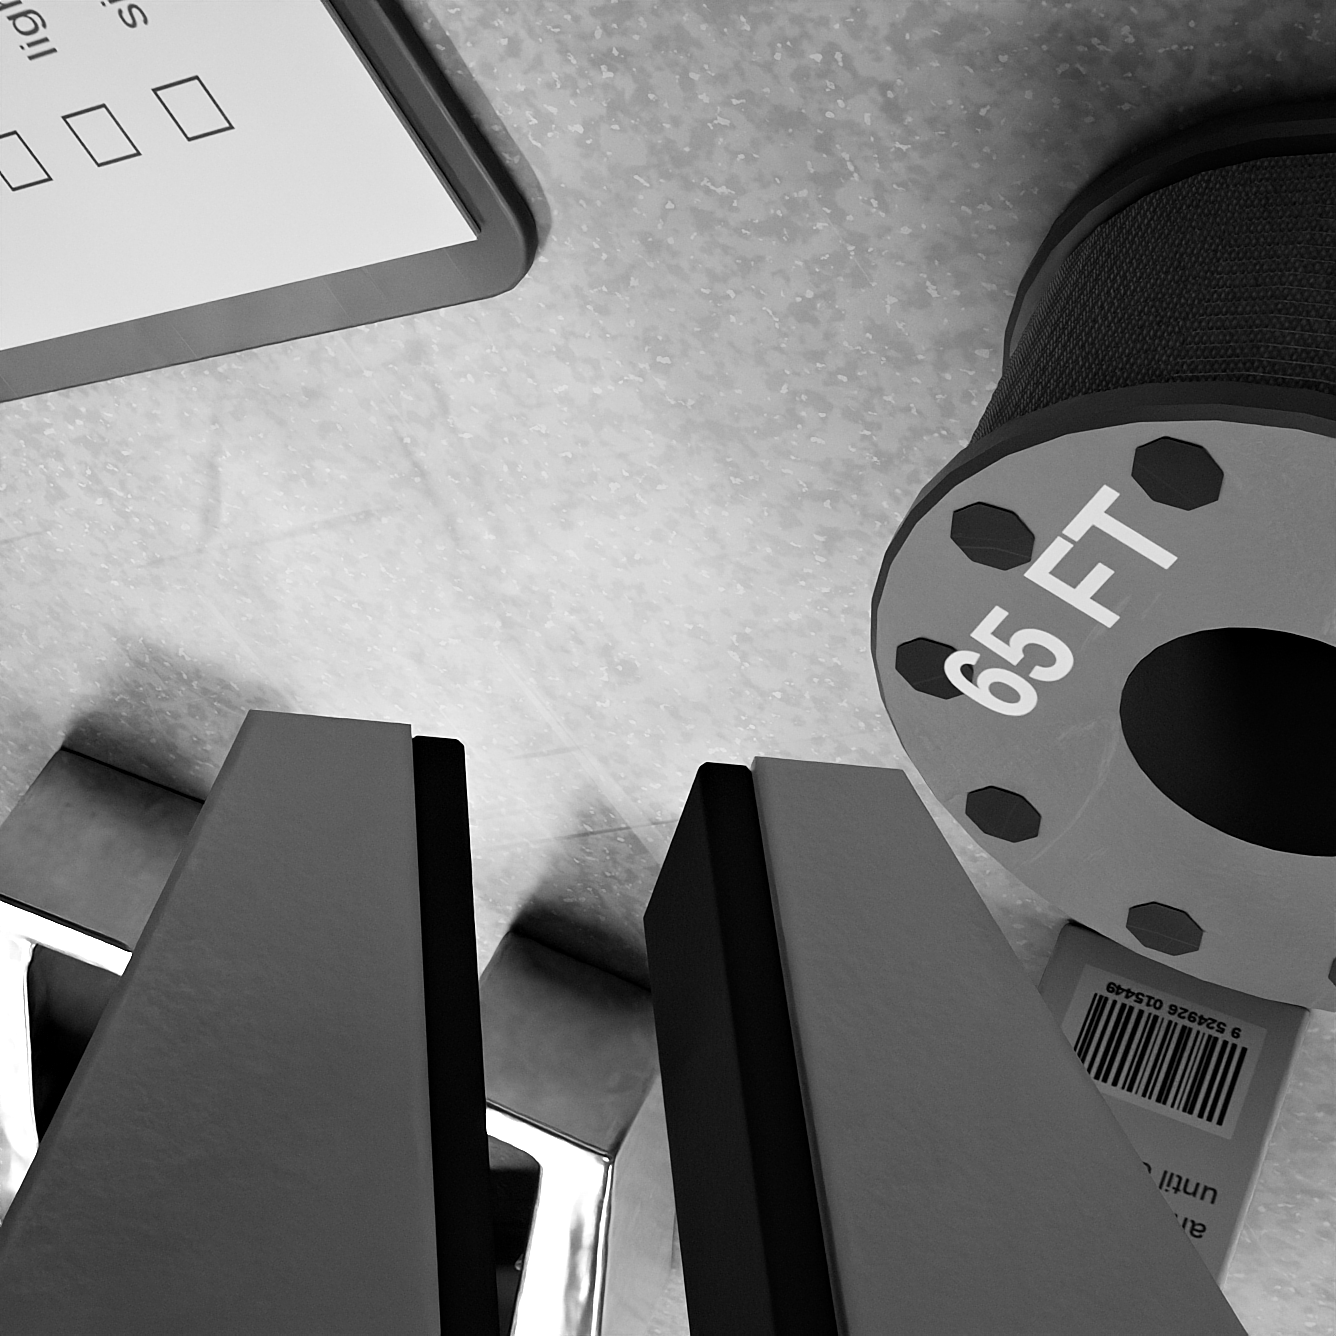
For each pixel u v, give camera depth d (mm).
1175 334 251
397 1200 86
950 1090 94
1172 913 287
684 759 381
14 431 387
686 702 372
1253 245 256
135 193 334
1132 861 284
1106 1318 89
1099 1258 90
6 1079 460
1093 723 271
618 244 315
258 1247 83
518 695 386
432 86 305
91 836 432
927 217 295
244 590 393
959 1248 89
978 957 99
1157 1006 365
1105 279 267
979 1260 89
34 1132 469
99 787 439
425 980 93
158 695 422
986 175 288
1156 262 262
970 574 262
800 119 292
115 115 326
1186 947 290
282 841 95
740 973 96
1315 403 234
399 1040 90
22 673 433
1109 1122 95
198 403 366
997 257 295
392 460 359
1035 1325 88
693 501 342
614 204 311
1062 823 284
